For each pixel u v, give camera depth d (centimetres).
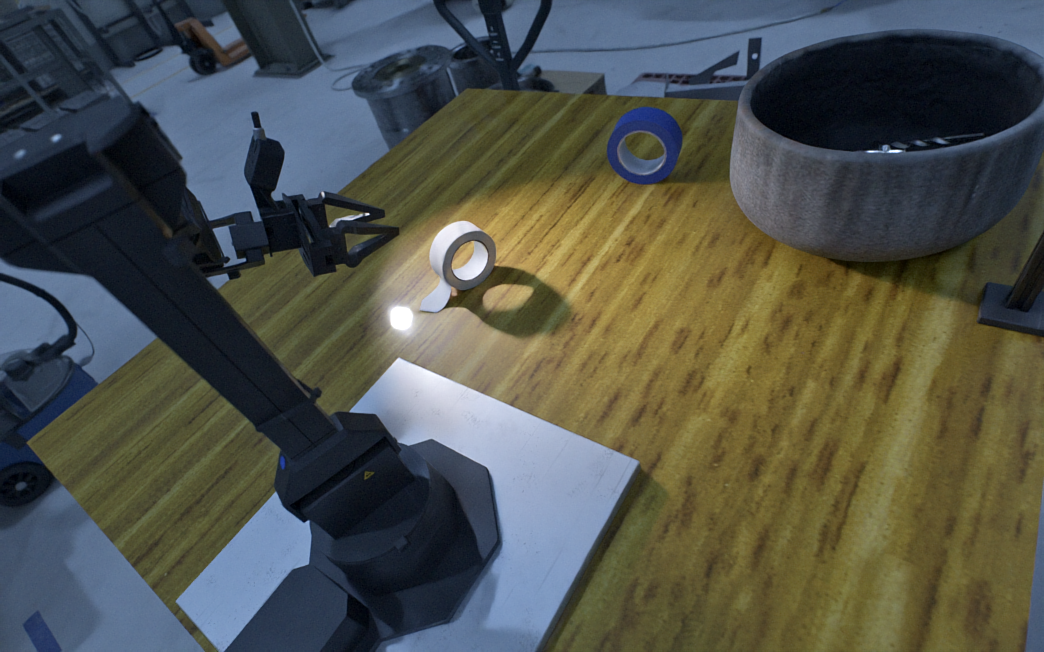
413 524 49.1
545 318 77.0
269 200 58.6
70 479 77.8
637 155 100.3
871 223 60.6
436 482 53.4
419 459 53.8
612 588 50.7
